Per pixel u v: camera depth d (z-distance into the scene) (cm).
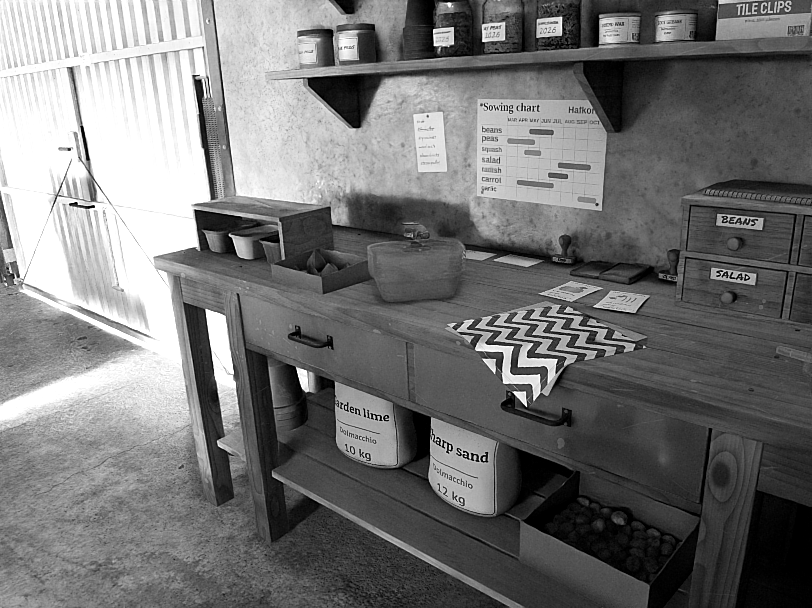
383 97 189.5
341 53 169.5
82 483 224.2
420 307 132.6
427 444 195.5
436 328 120.9
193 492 216.9
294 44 207.8
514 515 161.6
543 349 108.5
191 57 256.2
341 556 184.3
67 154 355.9
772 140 126.7
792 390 91.3
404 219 197.1
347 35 166.7
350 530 195.1
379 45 185.2
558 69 152.1
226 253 184.3
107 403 282.9
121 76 298.0
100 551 189.7
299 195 226.4
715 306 121.4
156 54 274.0
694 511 98.6
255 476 185.5
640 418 100.2
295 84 212.5
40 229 418.8
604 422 104.7
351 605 166.4
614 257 155.8
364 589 171.6
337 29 168.3
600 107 137.2
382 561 181.7
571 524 148.4
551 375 103.7
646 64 138.6
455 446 157.2
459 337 116.7
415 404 133.5
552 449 113.2
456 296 138.6
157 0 262.2
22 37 355.1
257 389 176.3
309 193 222.6
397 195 196.4
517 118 162.6
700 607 101.7
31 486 223.3
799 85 121.1
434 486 167.5
